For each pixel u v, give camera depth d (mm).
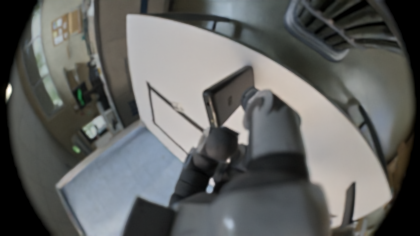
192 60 294
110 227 321
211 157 85
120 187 524
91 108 2488
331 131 169
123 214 417
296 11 402
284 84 197
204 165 86
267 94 63
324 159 198
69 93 1681
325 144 187
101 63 811
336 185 190
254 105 69
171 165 712
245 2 736
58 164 1135
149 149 749
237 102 178
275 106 56
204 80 304
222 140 73
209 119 151
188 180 82
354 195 111
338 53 408
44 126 1063
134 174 612
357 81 482
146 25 325
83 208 305
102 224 305
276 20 694
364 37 100
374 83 355
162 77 408
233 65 239
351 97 565
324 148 191
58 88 1328
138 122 827
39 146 628
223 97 147
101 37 687
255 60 208
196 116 399
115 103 1190
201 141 87
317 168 218
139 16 322
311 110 184
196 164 88
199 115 387
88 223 254
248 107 78
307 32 466
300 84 178
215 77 280
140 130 834
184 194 76
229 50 227
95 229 252
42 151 686
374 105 401
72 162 1923
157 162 709
